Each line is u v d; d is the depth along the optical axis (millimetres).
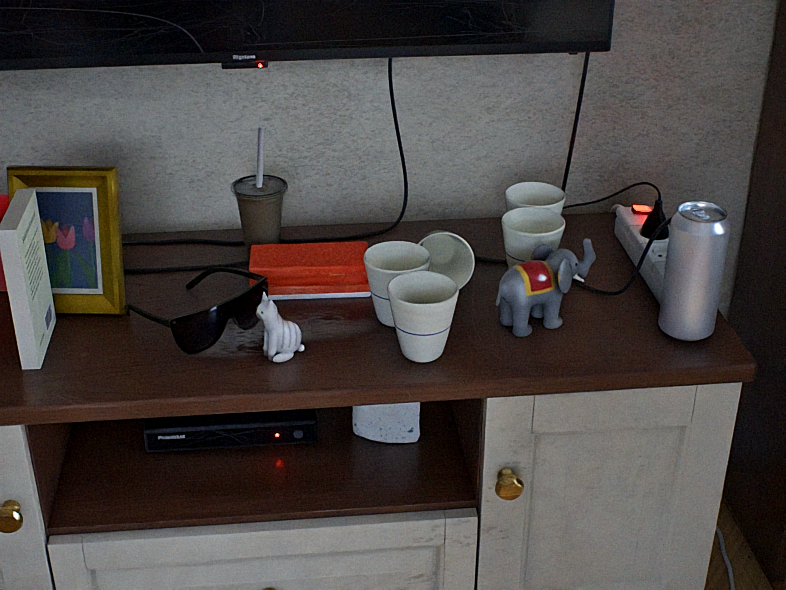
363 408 1452
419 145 1622
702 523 1401
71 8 1385
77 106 1539
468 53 1469
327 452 1450
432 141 1621
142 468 1419
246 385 1242
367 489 1384
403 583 1395
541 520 1378
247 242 1500
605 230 1591
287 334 1275
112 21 1398
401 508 1360
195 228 1645
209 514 1342
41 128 1548
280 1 1410
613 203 1701
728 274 1783
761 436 1697
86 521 1329
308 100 1572
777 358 1628
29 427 1257
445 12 1439
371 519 1351
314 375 1261
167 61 1431
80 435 1479
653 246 1453
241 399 1227
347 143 1608
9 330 1344
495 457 1315
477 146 1632
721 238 1258
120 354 1298
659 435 1336
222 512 1345
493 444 1306
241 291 1431
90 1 1383
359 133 1603
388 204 1661
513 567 1401
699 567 1437
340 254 1422
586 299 1415
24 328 1243
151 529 1332
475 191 1666
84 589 1344
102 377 1255
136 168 1591
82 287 1371
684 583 1448
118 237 1345
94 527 1323
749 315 1721
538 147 1644
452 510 1366
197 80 1541
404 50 1458
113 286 1357
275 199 1464
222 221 1645
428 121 1606
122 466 1422
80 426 1497
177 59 1431
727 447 1347
